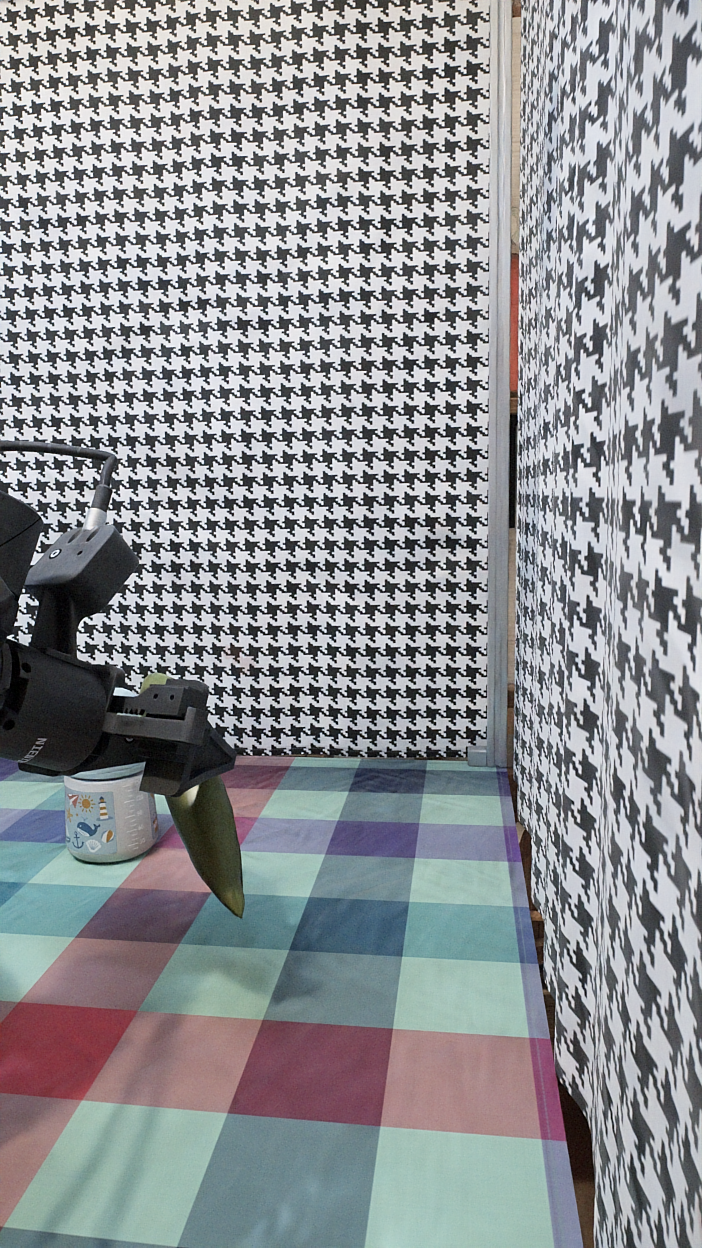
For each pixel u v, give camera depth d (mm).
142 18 841
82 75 854
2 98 869
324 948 533
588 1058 379
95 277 884
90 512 466
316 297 855
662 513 228
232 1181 352
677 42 210
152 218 869
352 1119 386
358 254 842
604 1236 300
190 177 854
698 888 201
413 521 878
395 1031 449
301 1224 330
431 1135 375
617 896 282
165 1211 337
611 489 313
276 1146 371
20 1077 418
